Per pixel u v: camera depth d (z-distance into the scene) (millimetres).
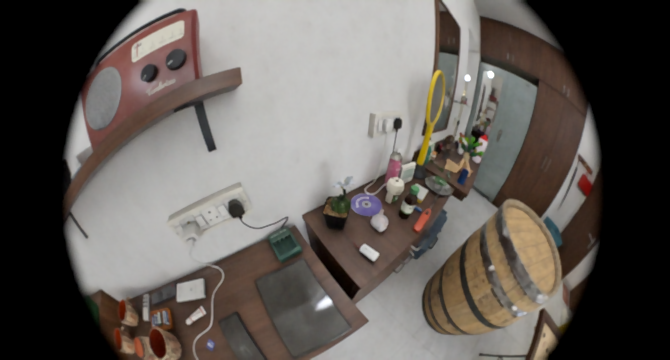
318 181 502
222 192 306
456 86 777
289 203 478
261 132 309
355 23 244
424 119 707
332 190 569
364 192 627
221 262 391
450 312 511
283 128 336
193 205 270
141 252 190
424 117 696
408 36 337
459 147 972
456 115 1061
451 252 1157
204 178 274
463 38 498
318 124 386
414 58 418
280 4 141
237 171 321
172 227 234
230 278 356
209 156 260
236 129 270
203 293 287
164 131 164
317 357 611
